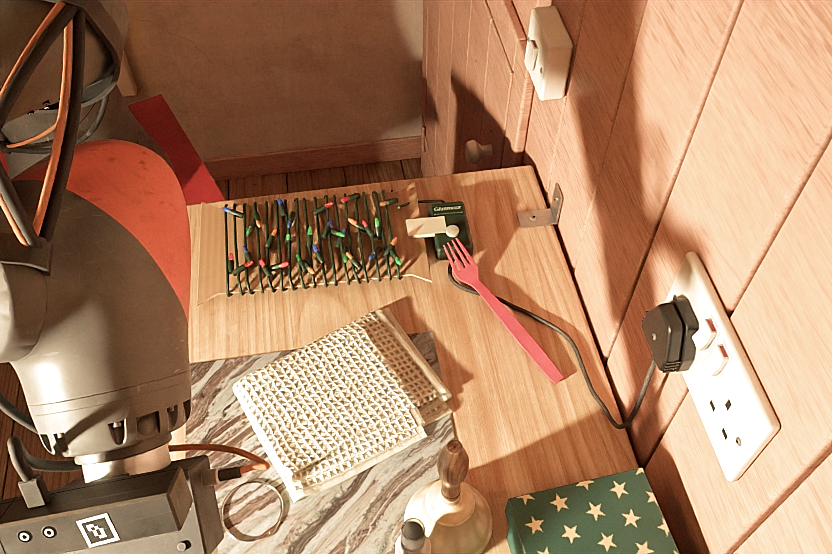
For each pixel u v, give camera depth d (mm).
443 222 941
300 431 782
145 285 501
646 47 656
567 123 887
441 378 840
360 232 924
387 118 2006
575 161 877
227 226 930
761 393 536
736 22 517
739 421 559
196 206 985
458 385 836
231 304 896
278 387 809
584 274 893
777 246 501
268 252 907
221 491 763
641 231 715
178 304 531
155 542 520
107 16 523
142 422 507
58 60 507
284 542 734
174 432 801
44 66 501
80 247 473
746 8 503
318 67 1849
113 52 534
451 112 1531
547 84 861
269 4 1699
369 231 923
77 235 474
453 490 669
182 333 536
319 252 902
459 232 933
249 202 990
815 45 440
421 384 822
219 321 883
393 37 1818
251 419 793
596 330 877
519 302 901
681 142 615
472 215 979
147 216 508
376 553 729
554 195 959
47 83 513
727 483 611
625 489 683
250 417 795
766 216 511
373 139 2055
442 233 932
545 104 960
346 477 767
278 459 760
